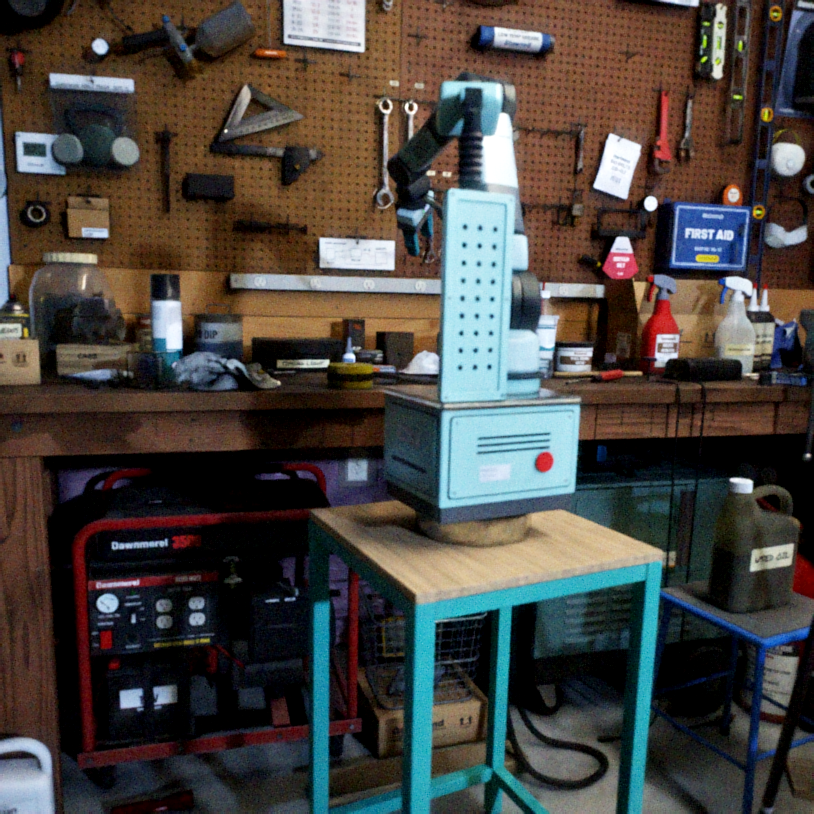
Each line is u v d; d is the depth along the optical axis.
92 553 1.765
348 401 1.588
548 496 1.203
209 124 2.082
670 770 1.851
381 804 1.505
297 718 2.038
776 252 2.641
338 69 2.149
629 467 2.105
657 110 2.432
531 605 1.950
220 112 2.084
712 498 2.042
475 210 1.055
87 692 1.624
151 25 2.003
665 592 1.769
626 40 2.364
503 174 1.230
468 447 1.111
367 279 2.244
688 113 2.436
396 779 1.731
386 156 2.199
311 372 1.956
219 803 1.690
